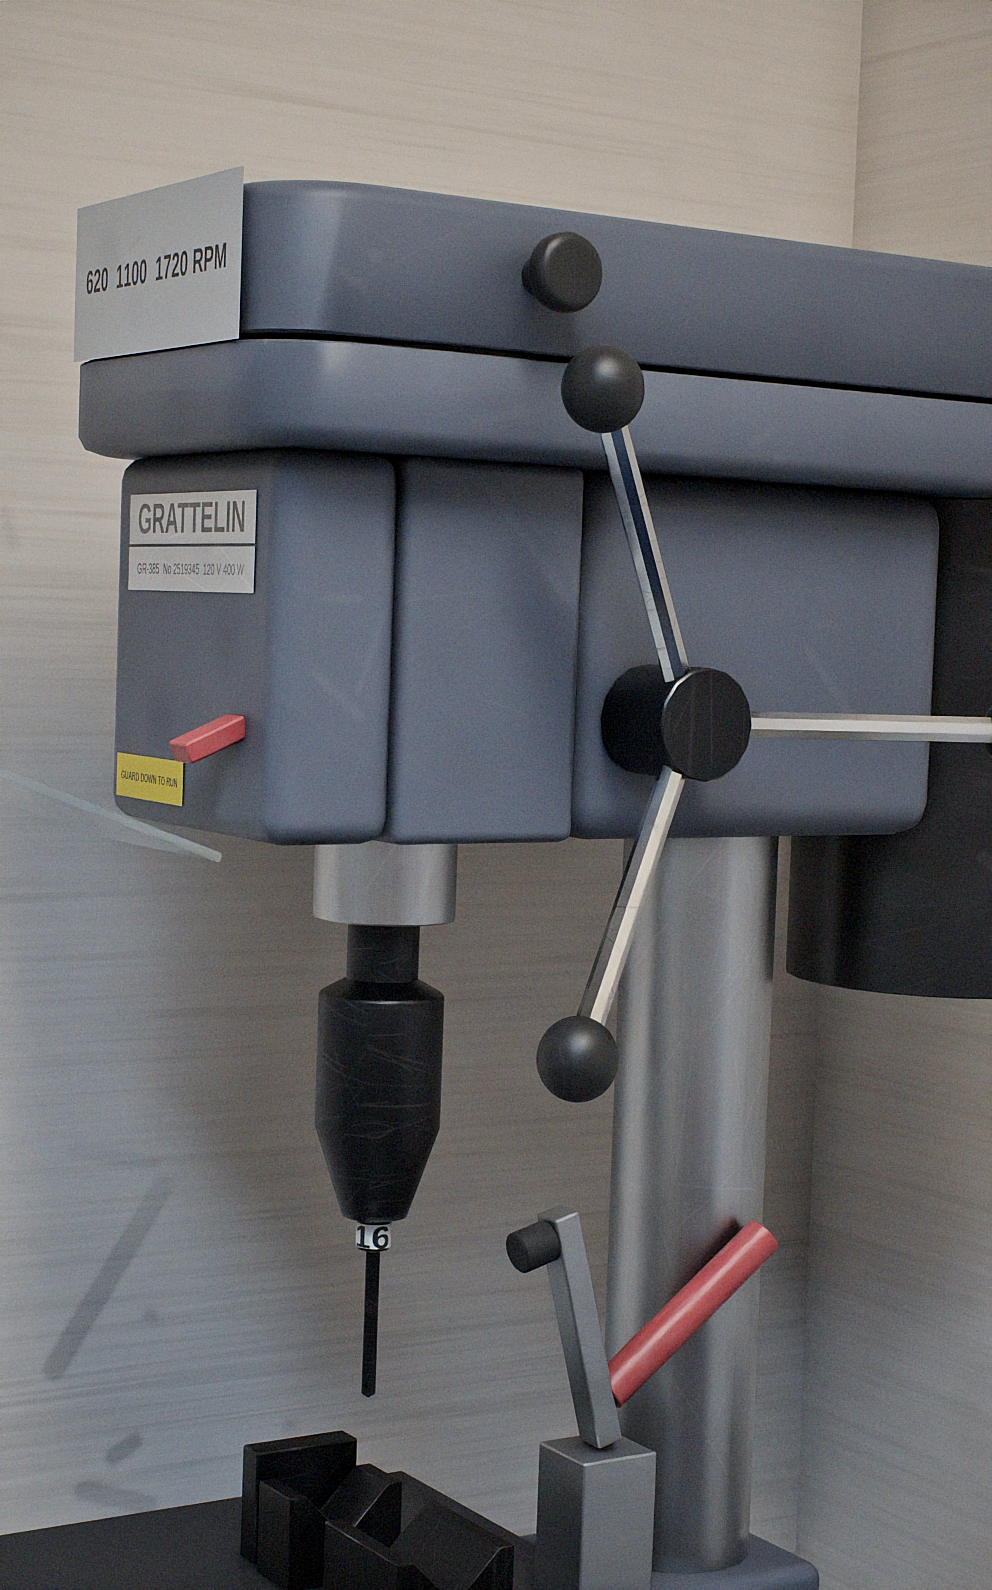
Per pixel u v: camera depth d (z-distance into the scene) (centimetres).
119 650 90.7
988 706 98.0
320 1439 96.3
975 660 97.9
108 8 105.7
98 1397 109.8
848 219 126.1
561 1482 92.1
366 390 80.1
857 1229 126.2
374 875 88.5
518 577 85.7
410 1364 117.7
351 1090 89.4
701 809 90.3
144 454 88.9
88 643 107.2
